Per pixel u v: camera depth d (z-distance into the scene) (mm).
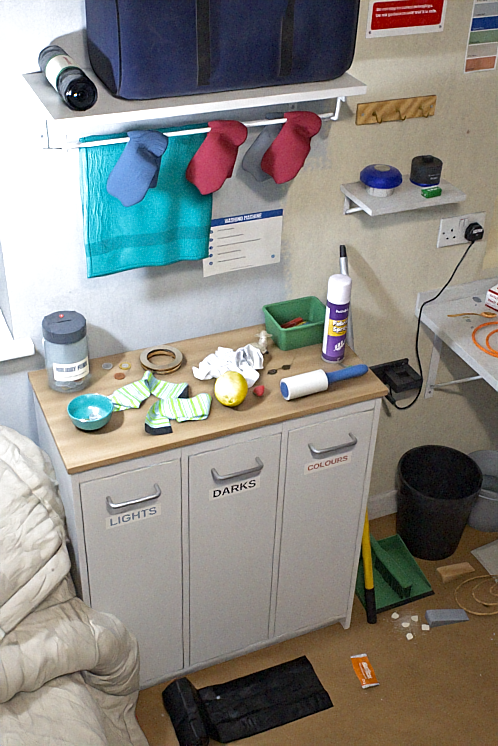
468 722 2462
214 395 2158
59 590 2041
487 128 2411
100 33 1715
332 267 2446
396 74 2210
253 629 2514
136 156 1810
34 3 1788
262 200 2244
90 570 2135
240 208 2230
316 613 2596
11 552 1913
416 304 2638
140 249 2035
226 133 1878
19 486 1983
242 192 2208
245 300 2385
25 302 2126
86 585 2156
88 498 2015
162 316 2305
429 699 2515
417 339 2671
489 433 3112
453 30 2210
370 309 2583
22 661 1942
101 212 1950
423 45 2198
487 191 2528
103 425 2019
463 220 2527
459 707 2498
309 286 2448
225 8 1693
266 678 2543
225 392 2081
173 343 2330
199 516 2189
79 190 2034
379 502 3043
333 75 1861
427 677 2573
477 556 2947
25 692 1999
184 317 2334
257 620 2500
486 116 2389
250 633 2518
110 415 2023
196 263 2263
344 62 1852
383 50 2160
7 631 1924
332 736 2412
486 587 2851
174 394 2143
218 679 2541
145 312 2278
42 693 1996
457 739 2419
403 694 2525
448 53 2239
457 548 2982
